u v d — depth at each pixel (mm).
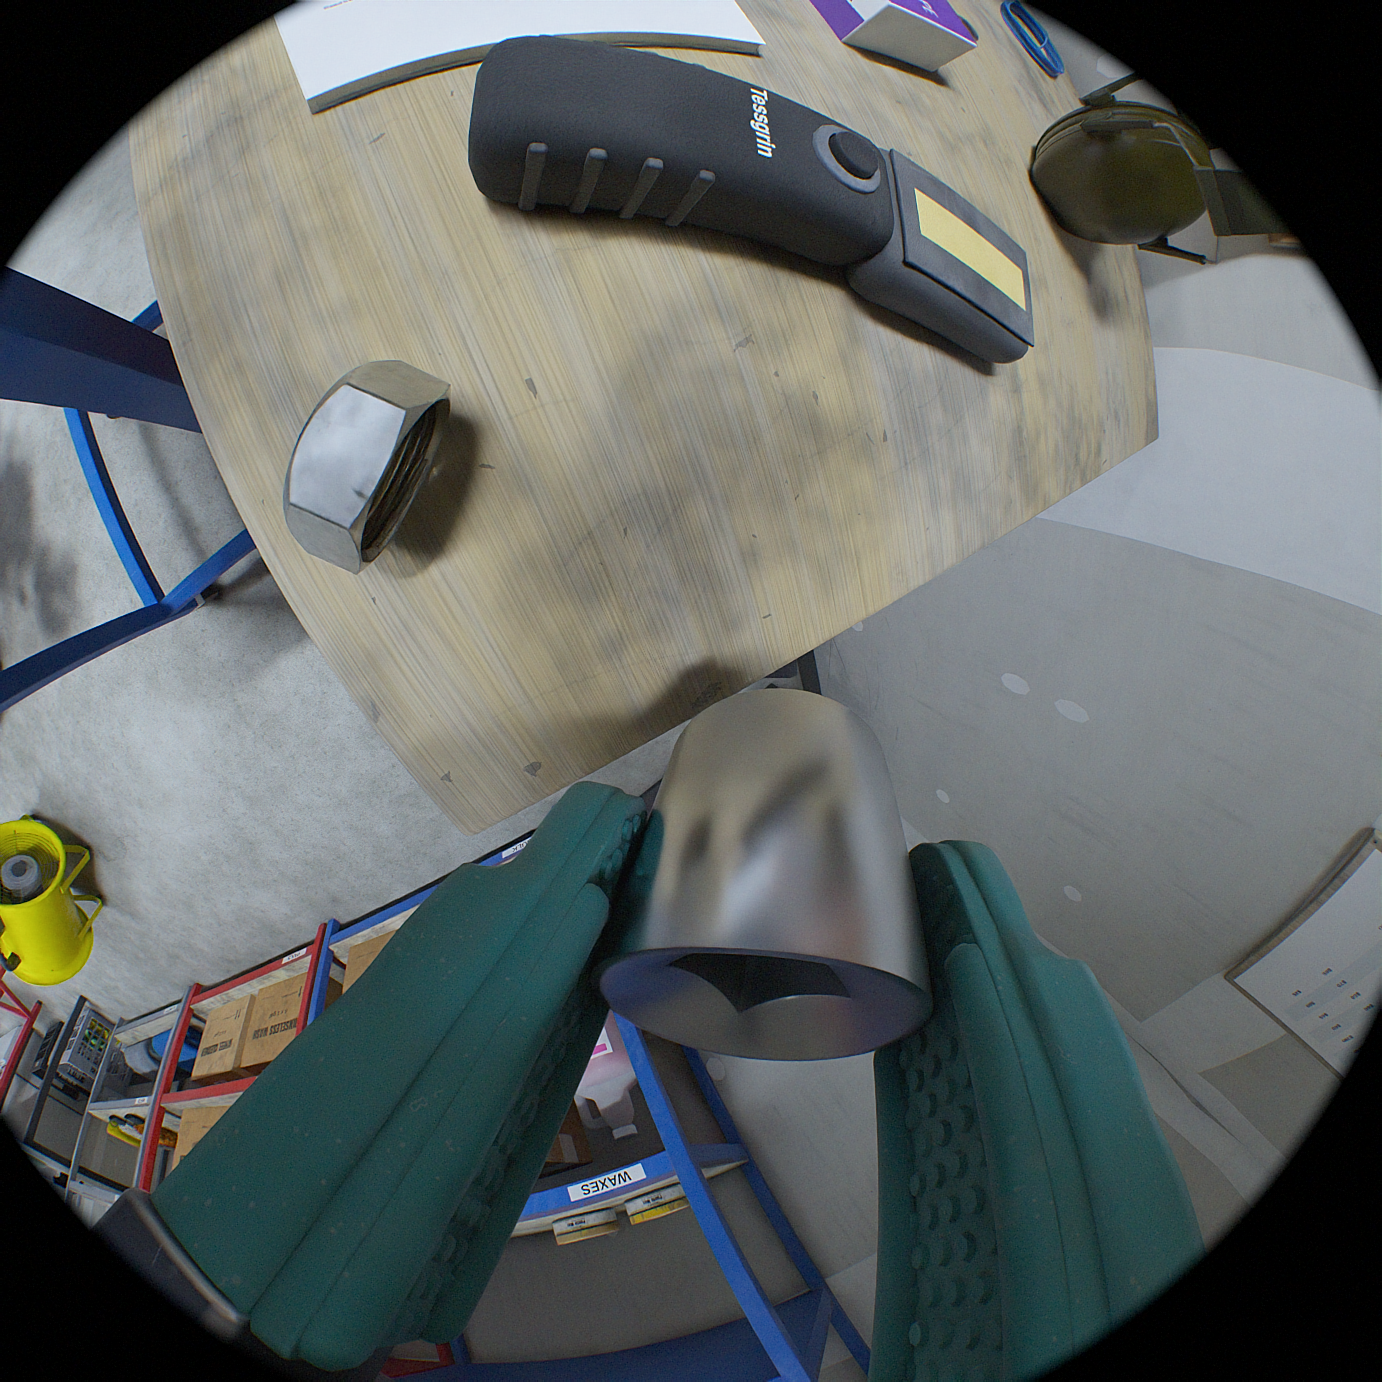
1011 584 523
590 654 115
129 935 744
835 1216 457
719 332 91
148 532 529
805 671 1298
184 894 820
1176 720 330
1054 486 169
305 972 960
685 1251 465
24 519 309
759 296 90
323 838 966
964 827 878
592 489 99
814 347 101
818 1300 272
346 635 89
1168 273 117
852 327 101
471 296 69
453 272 65
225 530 623
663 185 55
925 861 53
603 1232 366
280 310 52
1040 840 649
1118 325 149
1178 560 269
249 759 813
